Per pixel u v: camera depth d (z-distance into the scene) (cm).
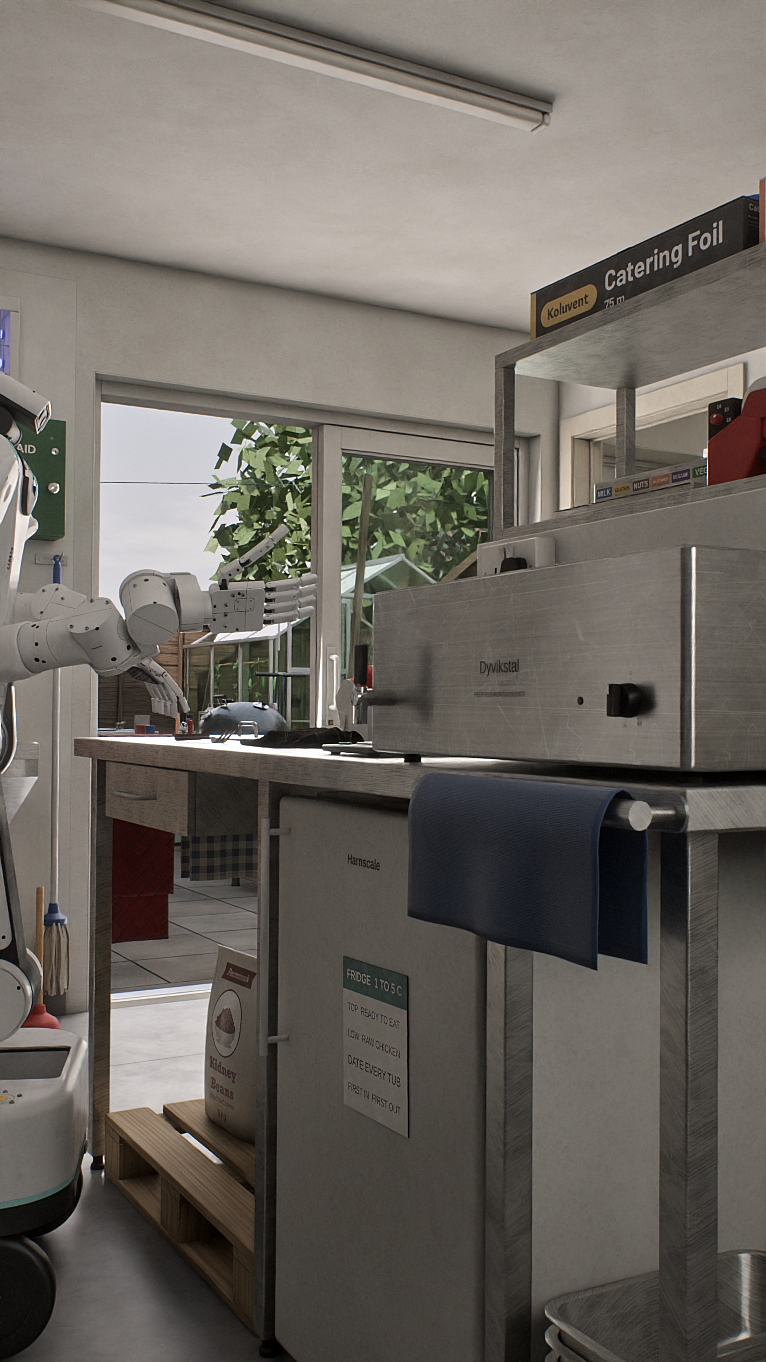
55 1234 236.4
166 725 1218.2
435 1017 150.6
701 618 112.2
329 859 175.3
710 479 174.2
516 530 204.7
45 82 300.2
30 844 401.1
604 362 205.6
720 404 173.0
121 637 190.8
